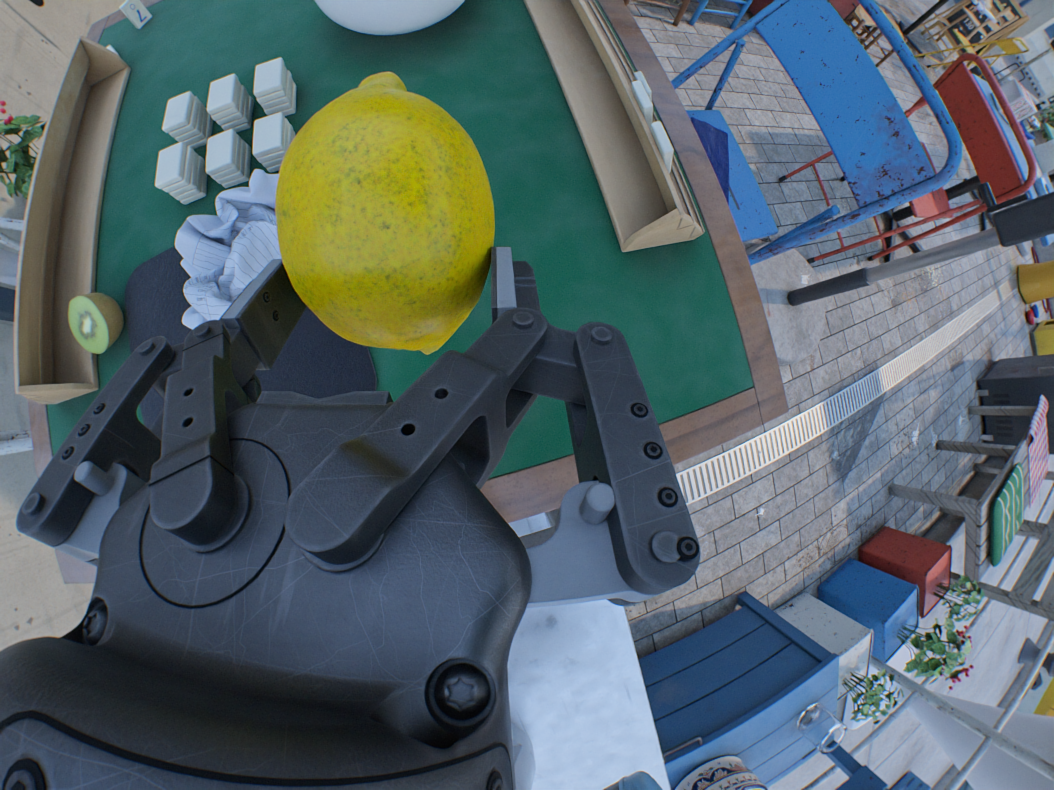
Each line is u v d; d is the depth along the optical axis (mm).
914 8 2258
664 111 323
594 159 293
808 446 1109
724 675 702
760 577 1016
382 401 66
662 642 939
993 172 538
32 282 162
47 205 177
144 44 253
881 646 724
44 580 388
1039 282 1503
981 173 579
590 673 278
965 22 1670
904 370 1247
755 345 299
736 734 519
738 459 1056
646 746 269
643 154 302
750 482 1056
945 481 1233
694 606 971
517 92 302
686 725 589
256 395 85
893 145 374
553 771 252
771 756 517
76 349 201
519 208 285
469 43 305
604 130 300
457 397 60
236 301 87
